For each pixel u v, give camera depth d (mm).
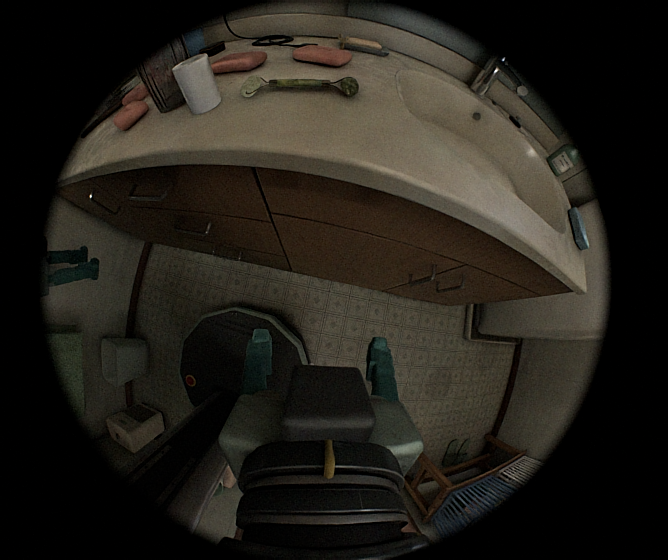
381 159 158
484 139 321
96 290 502
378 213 252
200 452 248
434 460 801
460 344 936
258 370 126
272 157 163
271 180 220
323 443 50
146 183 229
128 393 672
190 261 884
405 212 232
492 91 229
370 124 167
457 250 289
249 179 222
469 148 357
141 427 507
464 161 174
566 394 401
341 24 188
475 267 338
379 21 163
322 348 877
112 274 603
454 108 283
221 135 150
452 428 847
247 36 214
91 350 451
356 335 900
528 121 236
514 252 223
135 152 141
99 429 350
